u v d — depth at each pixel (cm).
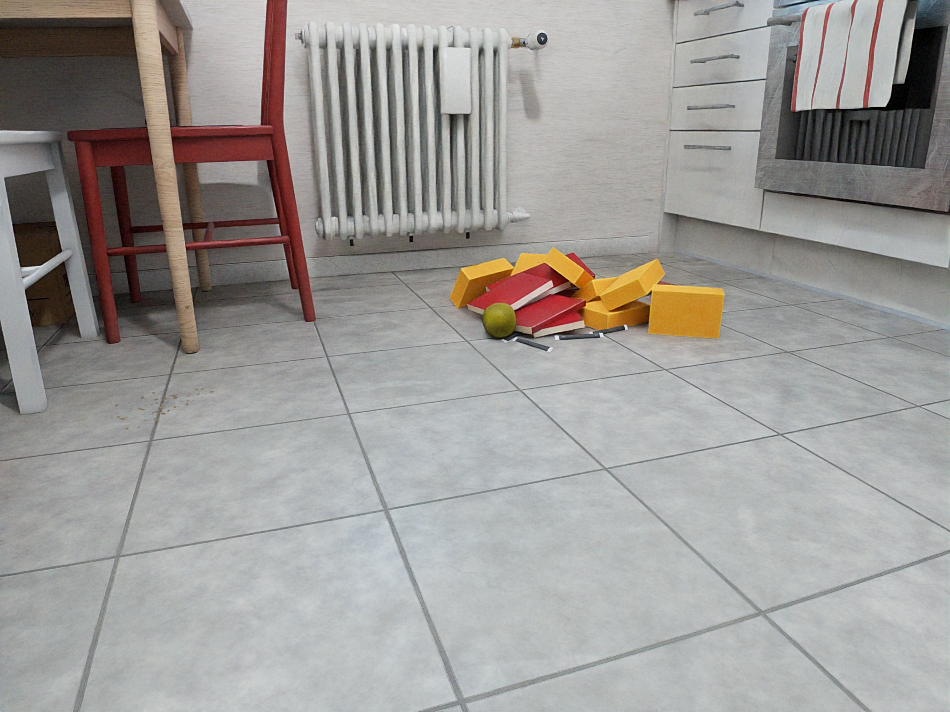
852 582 63.8
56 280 153.5
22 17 107.4
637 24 213.2
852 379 116.9
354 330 149.1
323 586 64.7
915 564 66.2
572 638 57.7
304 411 105.9
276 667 54.6
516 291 155.1
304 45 175.4
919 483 81.7
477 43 186.0
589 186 225.9
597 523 74.9
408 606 61.9
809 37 152.2
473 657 55.7
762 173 181.9
